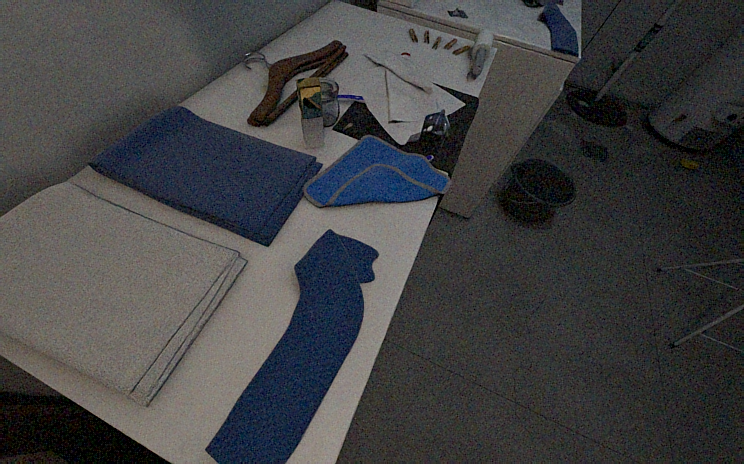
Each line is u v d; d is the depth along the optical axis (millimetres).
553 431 1118
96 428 674
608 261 1588
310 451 316
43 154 443
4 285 360
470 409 1132
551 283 1478
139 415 319
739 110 1865
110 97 496
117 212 437
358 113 650
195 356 356
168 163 496
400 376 1173
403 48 849
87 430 651
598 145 2167
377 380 1157
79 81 449
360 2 1193
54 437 658
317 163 547
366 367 368
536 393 1186
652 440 1133
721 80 1892
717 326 1433
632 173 2026
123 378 318
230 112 616
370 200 505
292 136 593
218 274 392
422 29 933
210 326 377
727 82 1872
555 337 1324
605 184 1936
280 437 313
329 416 335
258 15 725
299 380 345
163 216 461
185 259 401
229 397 336
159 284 381
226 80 678
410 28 905
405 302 1348
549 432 1115
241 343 369
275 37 812
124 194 477
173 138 530
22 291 358
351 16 936
